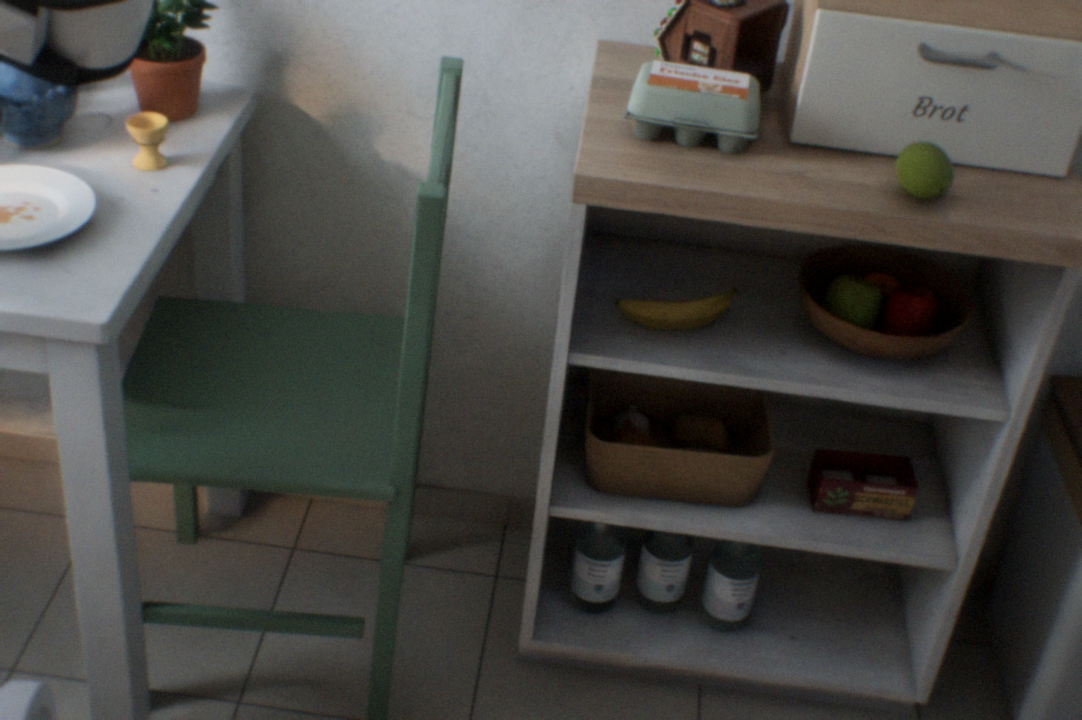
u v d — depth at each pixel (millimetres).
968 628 2354
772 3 1776
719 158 1698
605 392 2138
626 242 2092
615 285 1992
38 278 1604
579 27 1963
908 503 2016
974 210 1648
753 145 1735
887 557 1984
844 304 1889
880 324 1915
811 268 1963
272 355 2023
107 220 1719
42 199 1733
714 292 2001
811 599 2249
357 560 2355
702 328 1923
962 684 2250
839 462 2064
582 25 1961
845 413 2235
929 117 1706
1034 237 1622
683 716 2146
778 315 1967
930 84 1683
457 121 2060
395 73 2028
